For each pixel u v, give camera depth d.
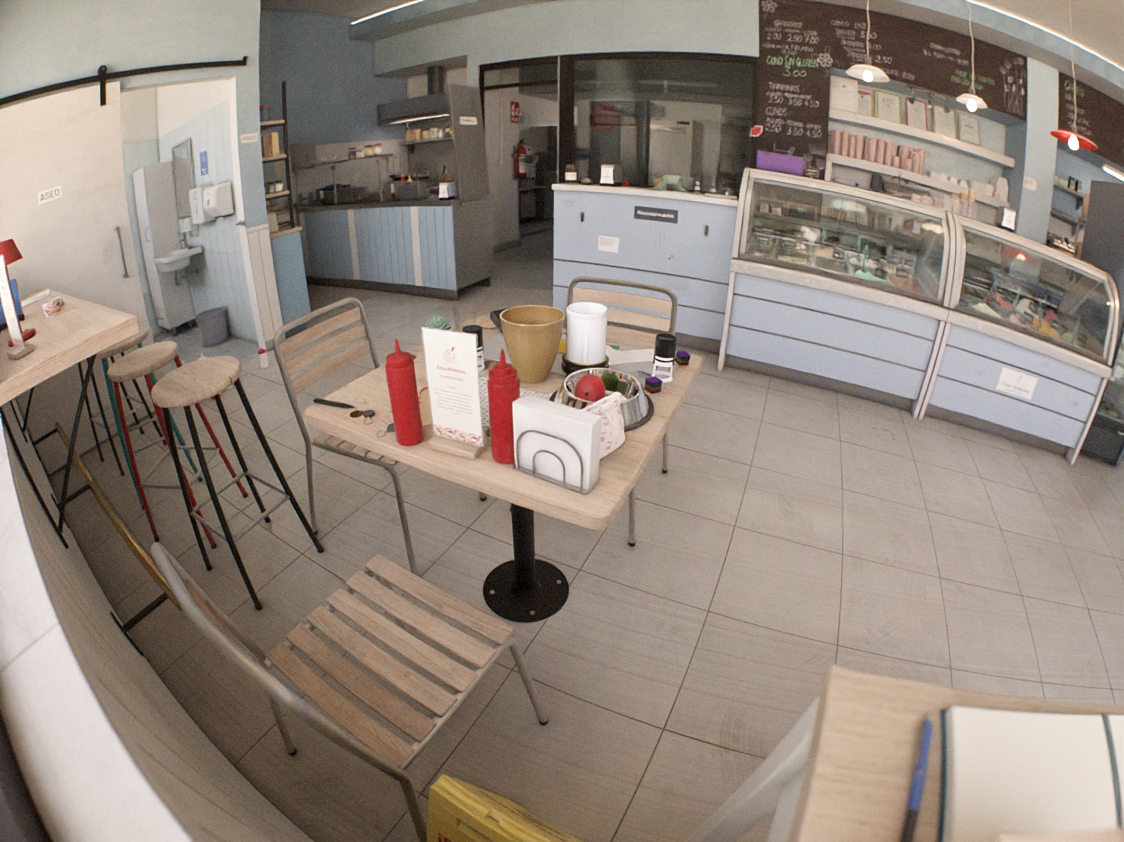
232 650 0.448
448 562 1.662
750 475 2.106
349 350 1.704
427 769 1.001
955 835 0.163
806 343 2.762
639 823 0.881
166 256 3.489
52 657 0.227
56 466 1.909
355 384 1.184
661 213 3.042
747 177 2.653
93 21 1.277
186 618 1.302
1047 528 1.580
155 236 3.380
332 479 2.055
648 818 0.891
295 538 1.714
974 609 1.295
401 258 4.436
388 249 4.461
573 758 1.048
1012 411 2.198
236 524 1.750
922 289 2.484
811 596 1.481
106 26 1.375
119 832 0.137
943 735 0.243
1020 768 0.183
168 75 1.933
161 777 0.219
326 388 2.837
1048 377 1.980
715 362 3.201
